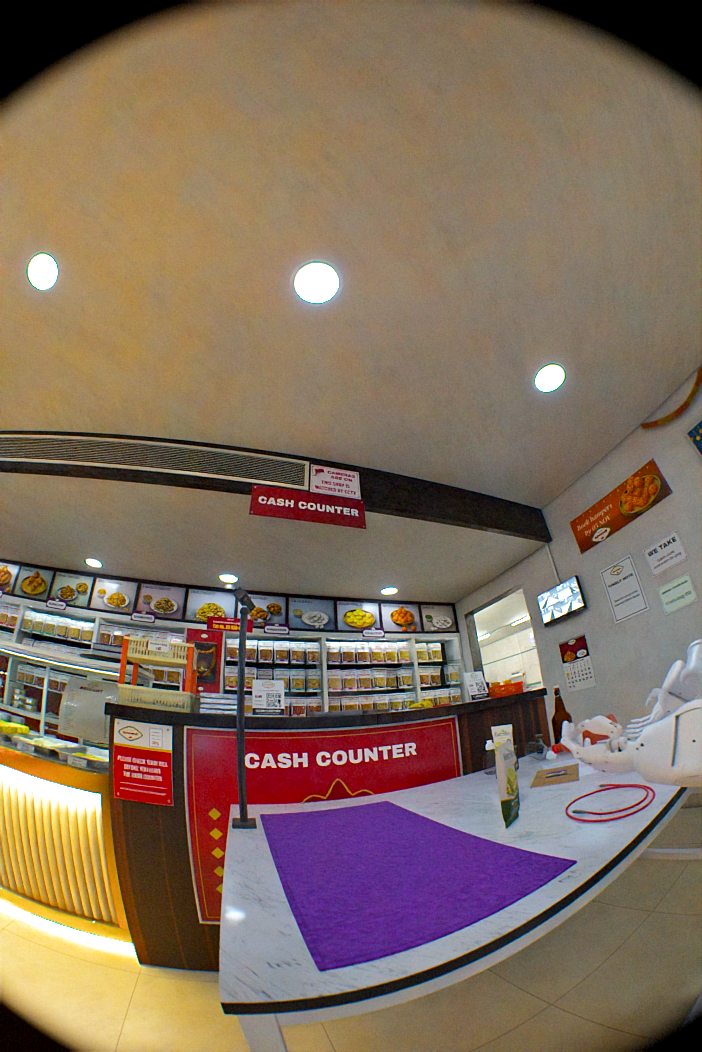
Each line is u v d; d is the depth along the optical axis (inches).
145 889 22.41
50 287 29.39
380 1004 4.42
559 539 98.66
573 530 93.06
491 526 92.55
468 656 137.72
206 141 18.18
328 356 56.28
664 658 58.26
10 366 38.63
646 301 38.30
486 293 44.48
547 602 97.64
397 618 139.92
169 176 21.59
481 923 8.02
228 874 13.67
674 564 59.25
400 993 4.88
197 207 27.67
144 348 47.67
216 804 32.74
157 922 19.91
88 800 29.23
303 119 17.91
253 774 36.50
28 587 88.11
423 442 78.54
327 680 119.06
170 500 71.12
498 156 21.99
